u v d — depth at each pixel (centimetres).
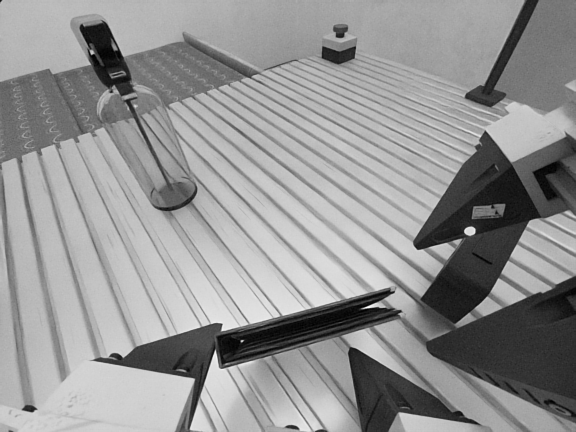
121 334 27.7
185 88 105.6
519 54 63.1
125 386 9.4
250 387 24.3
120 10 126.6
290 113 56.4
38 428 7.5
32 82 108.3
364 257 34.3
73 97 103.8
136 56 130.5
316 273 32.5
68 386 8.9
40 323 28.7
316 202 39.3
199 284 31.2
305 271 32.0
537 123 12.5
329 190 40.8
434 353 11.2
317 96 61.1
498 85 69.2
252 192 41.1
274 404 23.4
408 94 60.6
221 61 126.7
